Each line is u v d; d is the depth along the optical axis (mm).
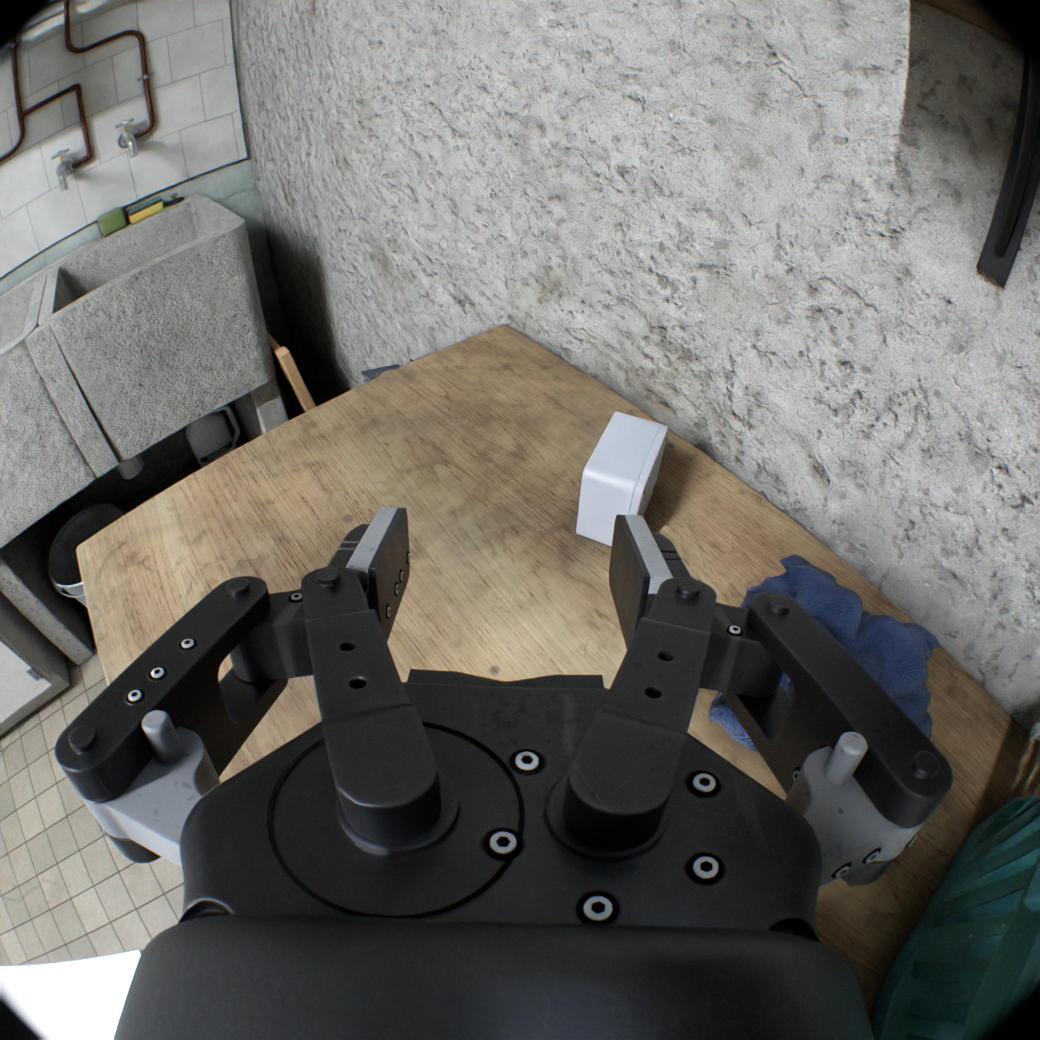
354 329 1155
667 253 456
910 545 397
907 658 331
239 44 864
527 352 654
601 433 559
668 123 369
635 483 405
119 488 1475
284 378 1232
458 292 760
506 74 454
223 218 874
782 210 344
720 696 361
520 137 502
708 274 436
